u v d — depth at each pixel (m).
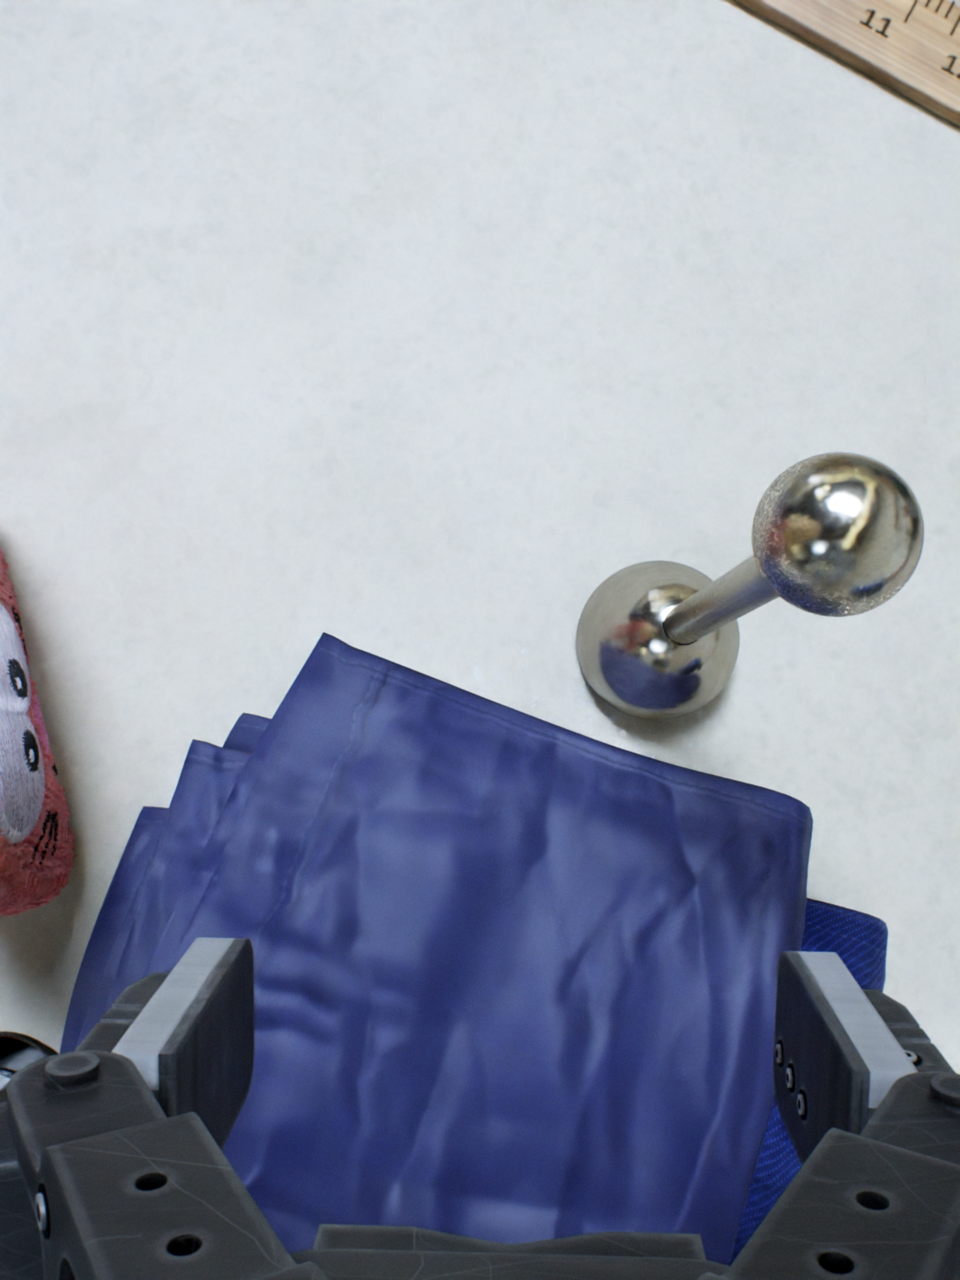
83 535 0.291
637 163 0.322
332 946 0.262
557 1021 0.263
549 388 0.310
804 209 0.326
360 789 0.276
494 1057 0.259
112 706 0.286
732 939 0.270
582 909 0.271
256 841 0.271
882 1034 0.133
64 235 0.302
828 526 0.172
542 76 0.323
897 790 0.305
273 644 0.293
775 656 0.307
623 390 0.313
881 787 0.305
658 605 0.274
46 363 0.296
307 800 0.274
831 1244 0.086
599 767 0.290
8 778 0.216
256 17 0.316
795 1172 0.263
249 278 0.305
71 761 0.283
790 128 0.329
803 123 0.330
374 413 0.304
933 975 0.300
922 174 0.332
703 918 0.272
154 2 0.313
